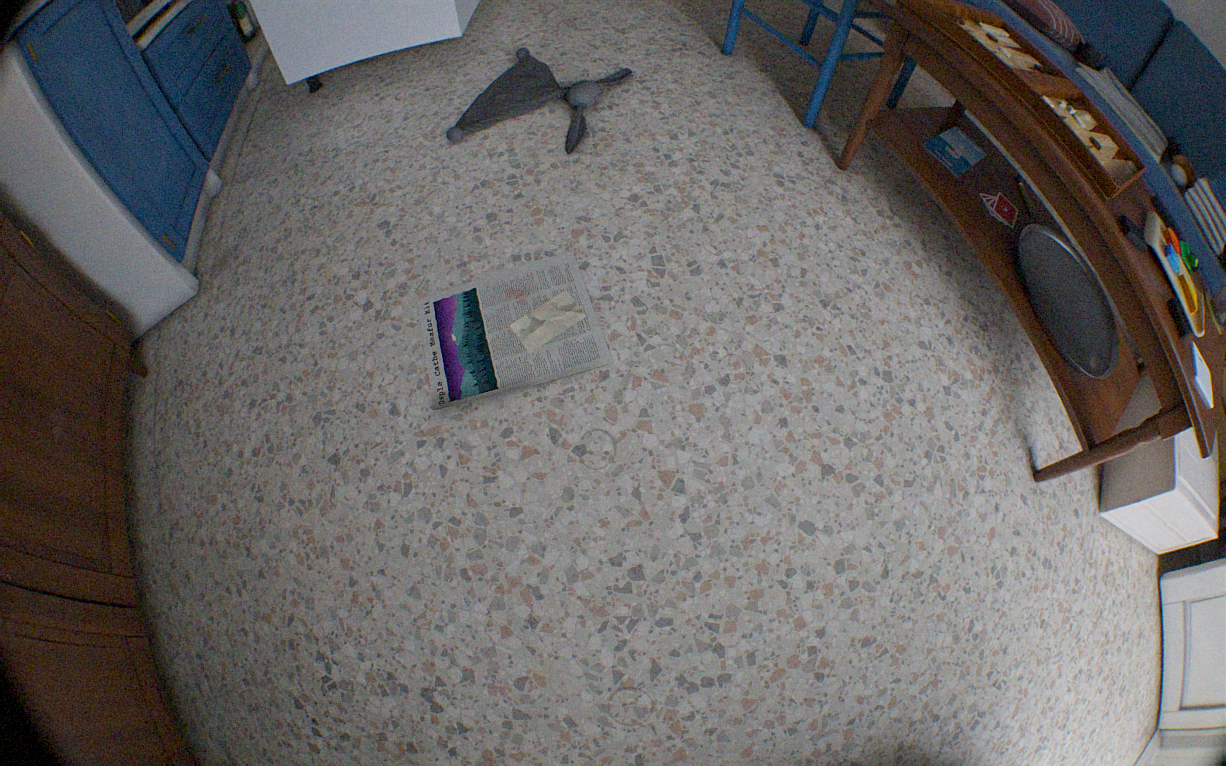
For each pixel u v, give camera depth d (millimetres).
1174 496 390
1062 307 600
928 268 807
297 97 1018
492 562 566
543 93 934
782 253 792
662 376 687
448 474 611
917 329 745
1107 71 712
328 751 399
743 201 839
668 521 602
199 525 521
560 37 1095
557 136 897
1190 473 389
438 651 505
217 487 557
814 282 771
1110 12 616
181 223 638
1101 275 406
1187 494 374
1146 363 353
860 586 565
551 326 711
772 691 502
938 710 467
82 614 194
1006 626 518
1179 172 509
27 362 212
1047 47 727
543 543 582
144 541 477
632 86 986
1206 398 249
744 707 493
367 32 875
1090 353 564
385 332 696
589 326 714
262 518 549
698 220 812
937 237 847
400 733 440
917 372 710
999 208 687
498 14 1179
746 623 545
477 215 800
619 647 528
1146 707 329
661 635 537
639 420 659
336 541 553
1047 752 375
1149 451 494
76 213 324
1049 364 552
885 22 1380
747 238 801
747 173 873
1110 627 476
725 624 545
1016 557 571
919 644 521
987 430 669
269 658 451
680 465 635
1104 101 637
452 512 590
